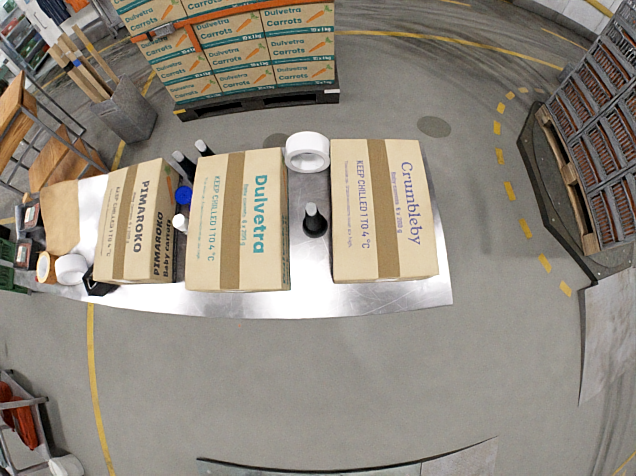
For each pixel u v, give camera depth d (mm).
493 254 1256
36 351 1064
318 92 1506
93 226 602
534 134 1440
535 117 1515
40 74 2712
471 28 2033
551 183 1305
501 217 1325
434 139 1513
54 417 877
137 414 994
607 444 609
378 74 1725
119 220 483
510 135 1525
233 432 993
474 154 1471
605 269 1090
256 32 1088
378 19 2031
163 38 993
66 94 2096
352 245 448
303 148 522
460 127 1545
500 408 957
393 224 457
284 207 527
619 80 649
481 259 1251
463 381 1041
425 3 2209
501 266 1230
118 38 2422
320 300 523
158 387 1066
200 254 452
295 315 514
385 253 441
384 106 1611
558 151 1366
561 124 1244
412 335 1146
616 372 848
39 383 965
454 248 1280
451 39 1926
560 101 1211
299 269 547
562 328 1065
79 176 1262
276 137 1551
